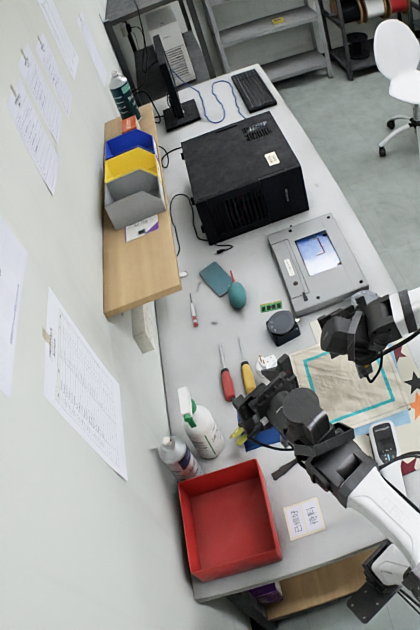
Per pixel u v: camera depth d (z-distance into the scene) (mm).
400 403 1214
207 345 1532
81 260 1069
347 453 742
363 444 1185
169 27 2664
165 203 1299
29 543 531
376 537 1035
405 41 2750
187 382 1470
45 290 826
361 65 3775
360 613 929
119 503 858
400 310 938
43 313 792
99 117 1682
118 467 905
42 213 906
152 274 1144
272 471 1222
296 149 2019
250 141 1817
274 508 1160
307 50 4109
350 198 2955
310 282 1522
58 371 784
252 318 1543
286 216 1767
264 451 1263
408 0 3485
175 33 2695
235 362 1462
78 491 714
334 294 1466
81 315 972
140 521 929
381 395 1246
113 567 734
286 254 1624
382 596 936
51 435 689
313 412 733
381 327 950
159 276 1133
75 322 928
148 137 1485
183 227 1914
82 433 801
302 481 1181
